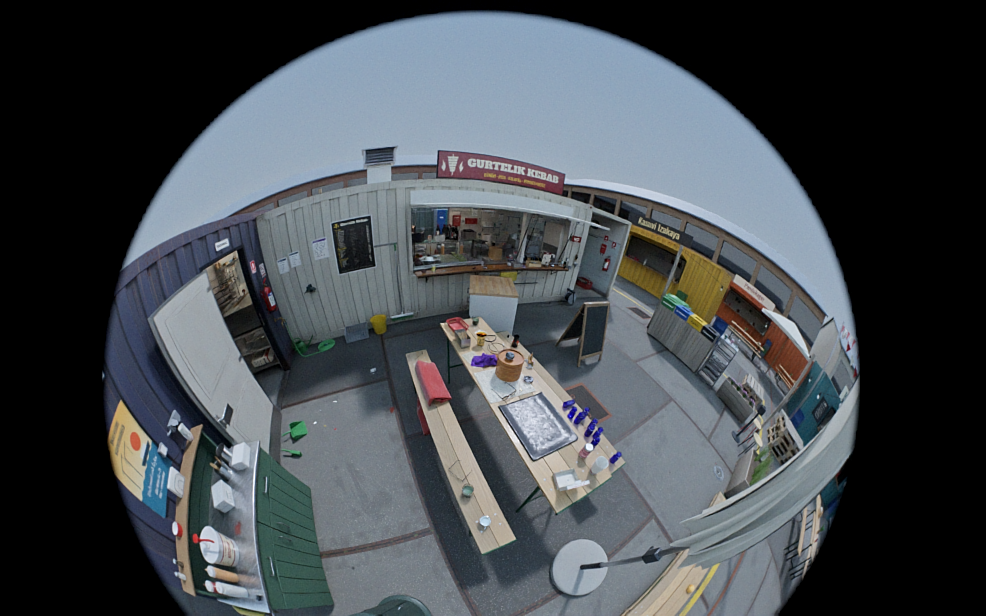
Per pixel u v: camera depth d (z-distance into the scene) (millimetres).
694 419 2721
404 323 3925
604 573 1317
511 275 3930
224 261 2958
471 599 1251
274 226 1802
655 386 3221
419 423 2458
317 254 2475
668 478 2028
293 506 1257
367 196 2248
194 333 749
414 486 1942
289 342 3032
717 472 1987
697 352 3472
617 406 2839
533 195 3130
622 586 1236
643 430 2553
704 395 3180
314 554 1185
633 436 2482
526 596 1275
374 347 3377
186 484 427
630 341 4196
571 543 1561
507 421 1621
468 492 1466
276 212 1676
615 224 4569
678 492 1877
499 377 1918
